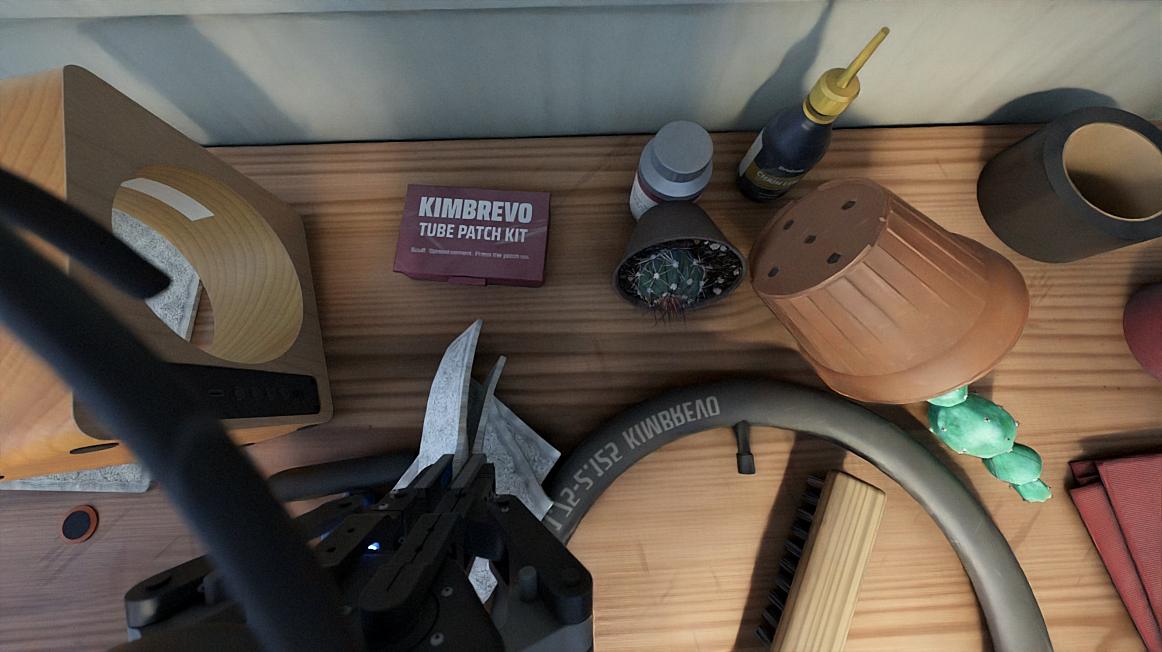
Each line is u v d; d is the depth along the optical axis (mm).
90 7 220
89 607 257
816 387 293
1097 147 306
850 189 209
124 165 182
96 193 167
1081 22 265
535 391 289
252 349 266
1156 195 284
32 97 164
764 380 273
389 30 251
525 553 114
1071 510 277
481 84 290
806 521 273
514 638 94
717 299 284
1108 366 299
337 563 104
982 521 250
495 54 269
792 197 325
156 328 175
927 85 308
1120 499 267
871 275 184
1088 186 323
